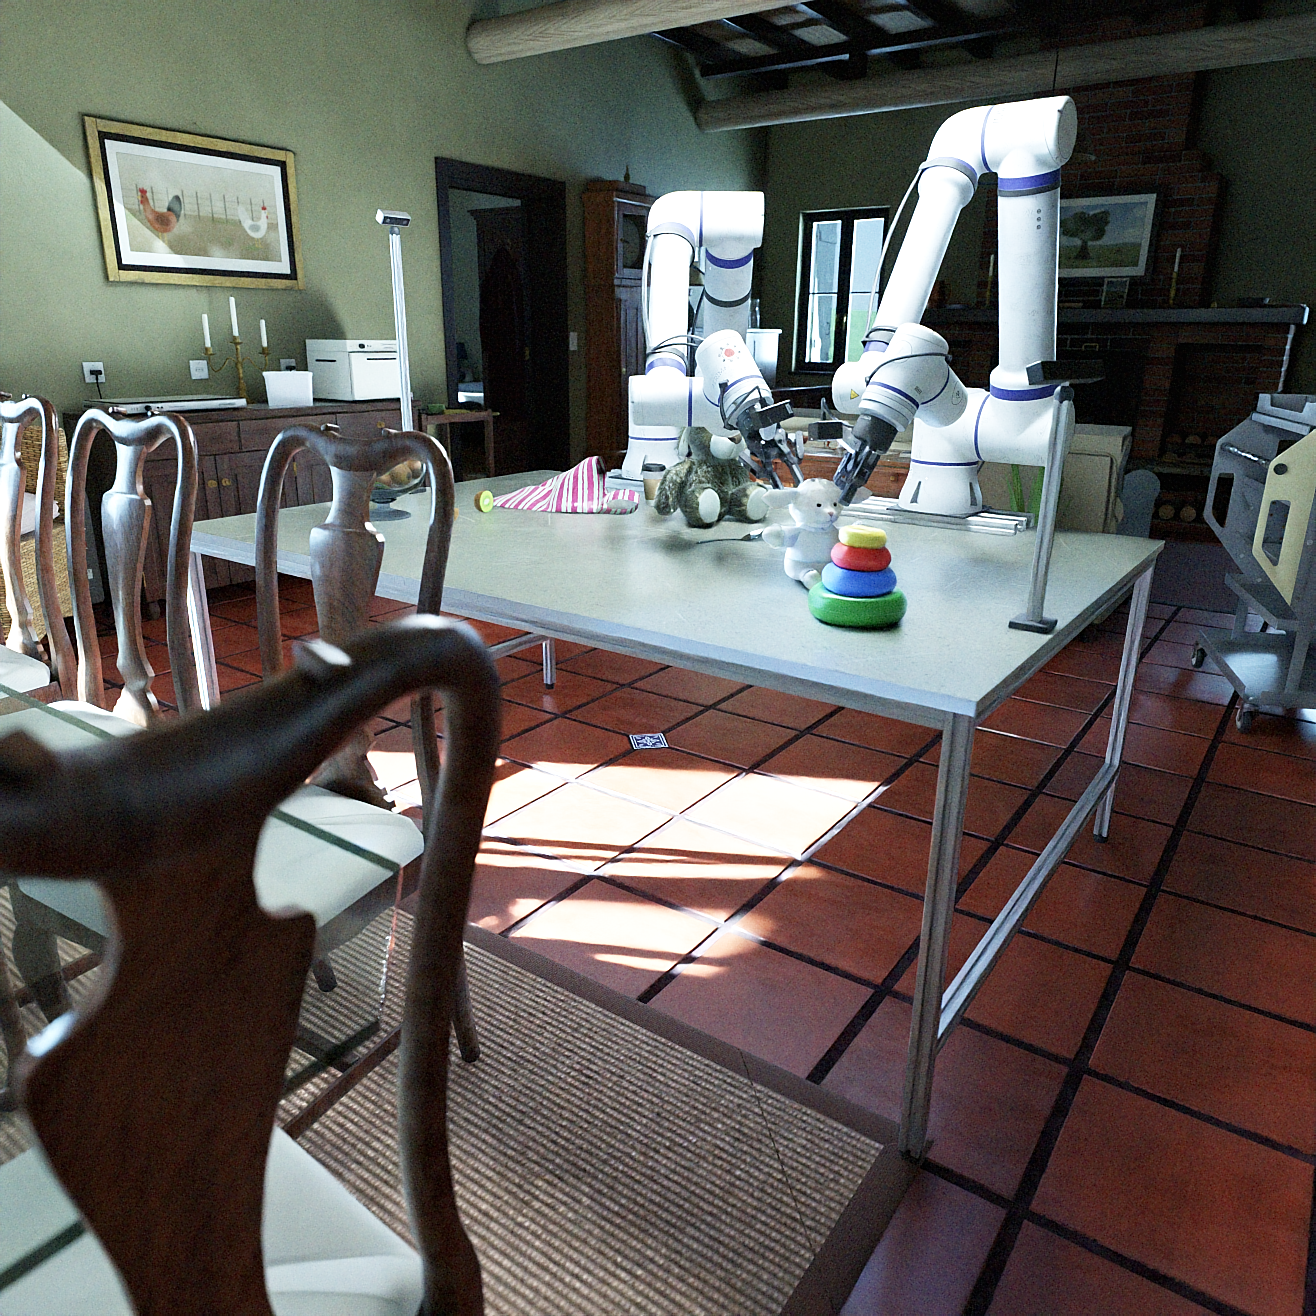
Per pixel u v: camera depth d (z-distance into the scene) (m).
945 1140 1.549
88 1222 0.470
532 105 6.098
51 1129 0.431
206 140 4.492
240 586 4.850
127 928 0.419
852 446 1.783
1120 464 3.810
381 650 0.474
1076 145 4.991
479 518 2.424
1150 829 2.537
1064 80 6.045
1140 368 6.557
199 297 4.624
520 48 5.456
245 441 4.426
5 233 3.937
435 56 5.448
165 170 4.383
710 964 1.975
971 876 2.314
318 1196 0.833
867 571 1.552
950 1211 1.423
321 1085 1.641
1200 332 6.361
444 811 0.598
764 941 2.058
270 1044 0.535
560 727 3.153
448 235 5.736
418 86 5.394
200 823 0.415
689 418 2.030
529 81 6.041
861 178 7.950
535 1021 1.798
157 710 1.851
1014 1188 1.463
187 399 4.239
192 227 4.528
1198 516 6.663
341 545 1.502
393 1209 1.411
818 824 2.545
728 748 3.006
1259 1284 1.318
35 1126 0.424
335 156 5.063
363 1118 1.573
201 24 4.401
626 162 6.914
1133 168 6.517
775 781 2.787
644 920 2.121
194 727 0.411
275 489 1.580
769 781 2.787
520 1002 1.849
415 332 5.690
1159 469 6.373
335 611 1.521
